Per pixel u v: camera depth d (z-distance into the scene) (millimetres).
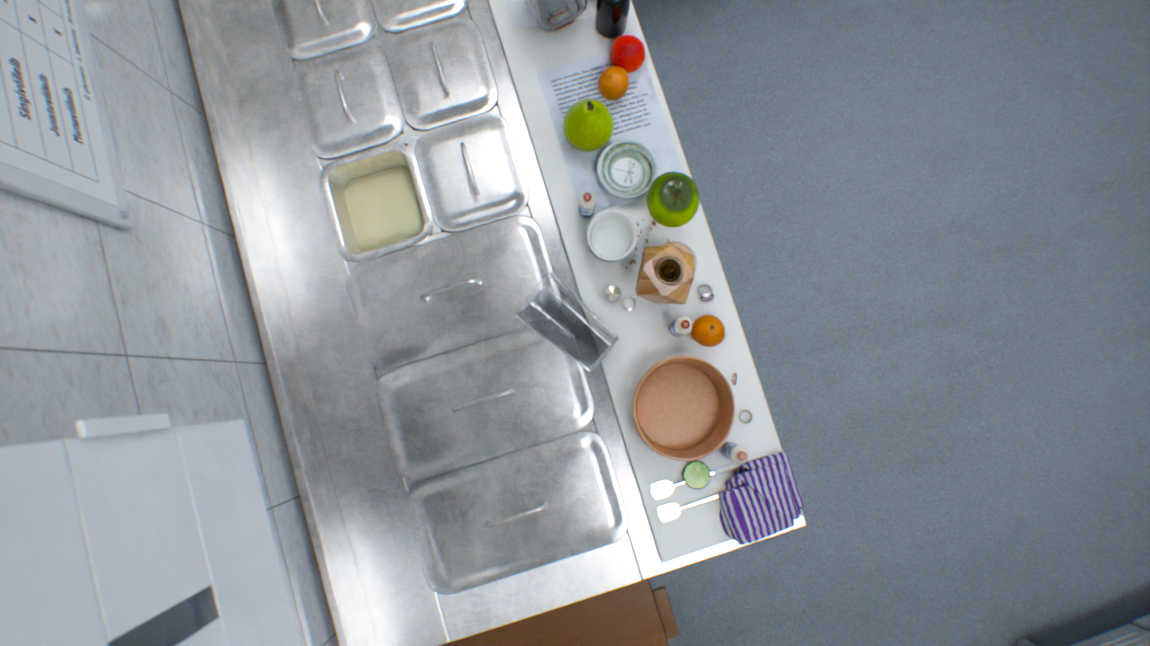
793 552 1745
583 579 911
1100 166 1870
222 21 1006
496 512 912
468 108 983
